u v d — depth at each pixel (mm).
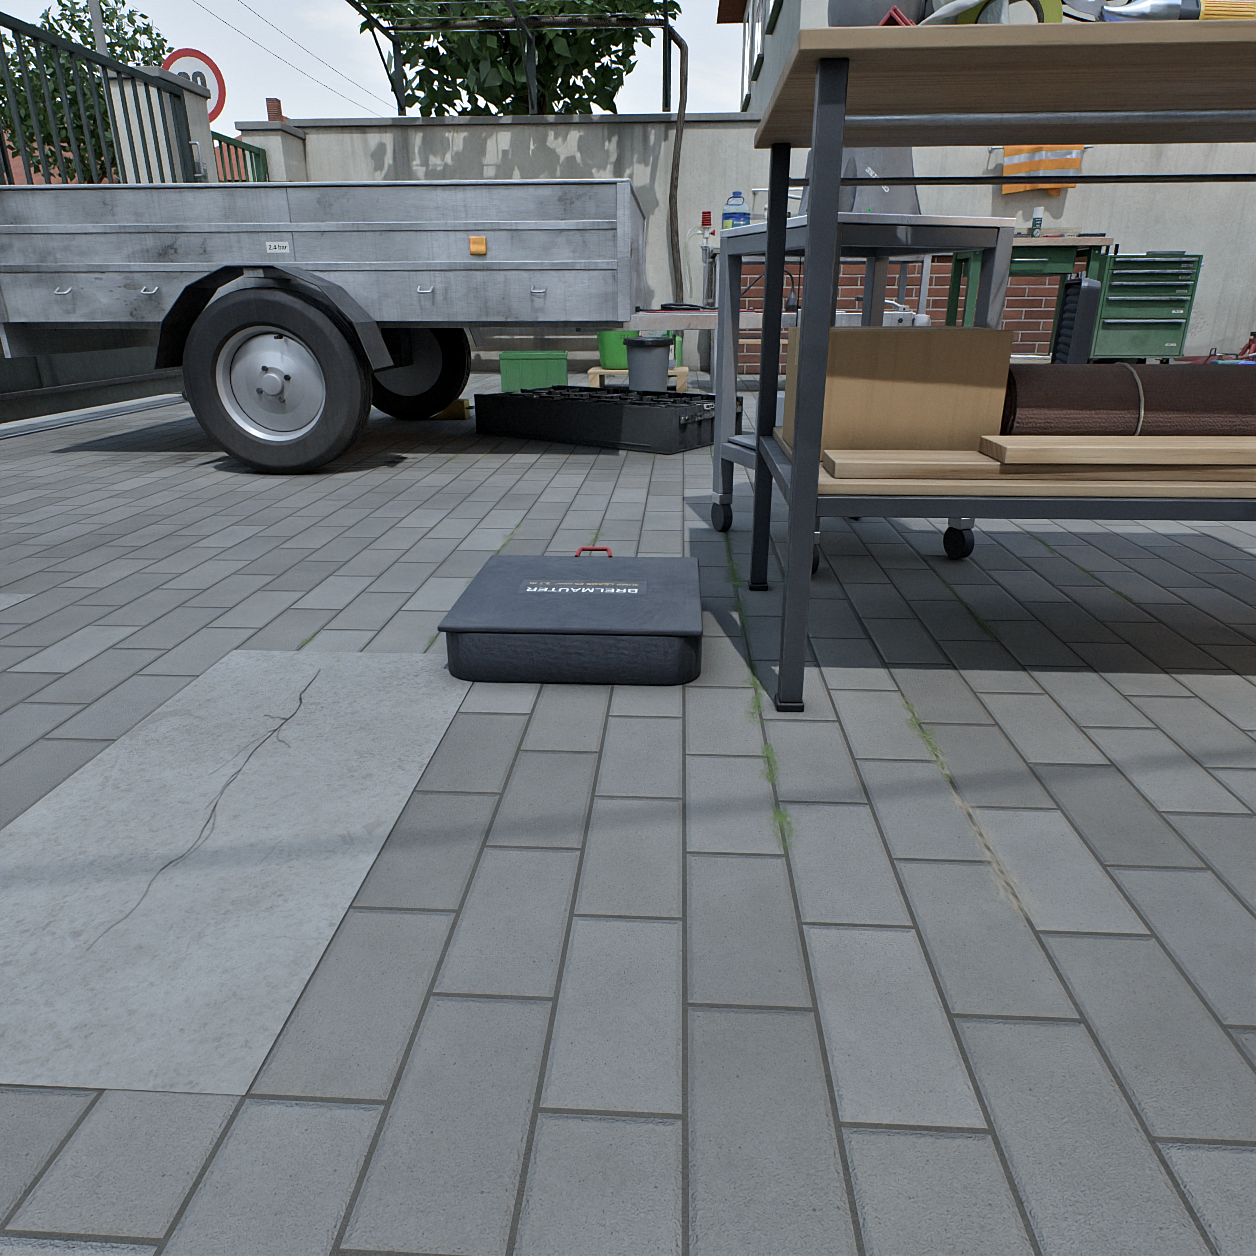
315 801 952
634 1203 527
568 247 2638
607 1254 499
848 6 1528
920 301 4834
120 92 4225
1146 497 1050
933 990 690
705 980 700
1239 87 1029
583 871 835
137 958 725
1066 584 1674
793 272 6223
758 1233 510
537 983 698
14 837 889
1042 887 810
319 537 2025
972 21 1098
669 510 2276
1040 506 1051
